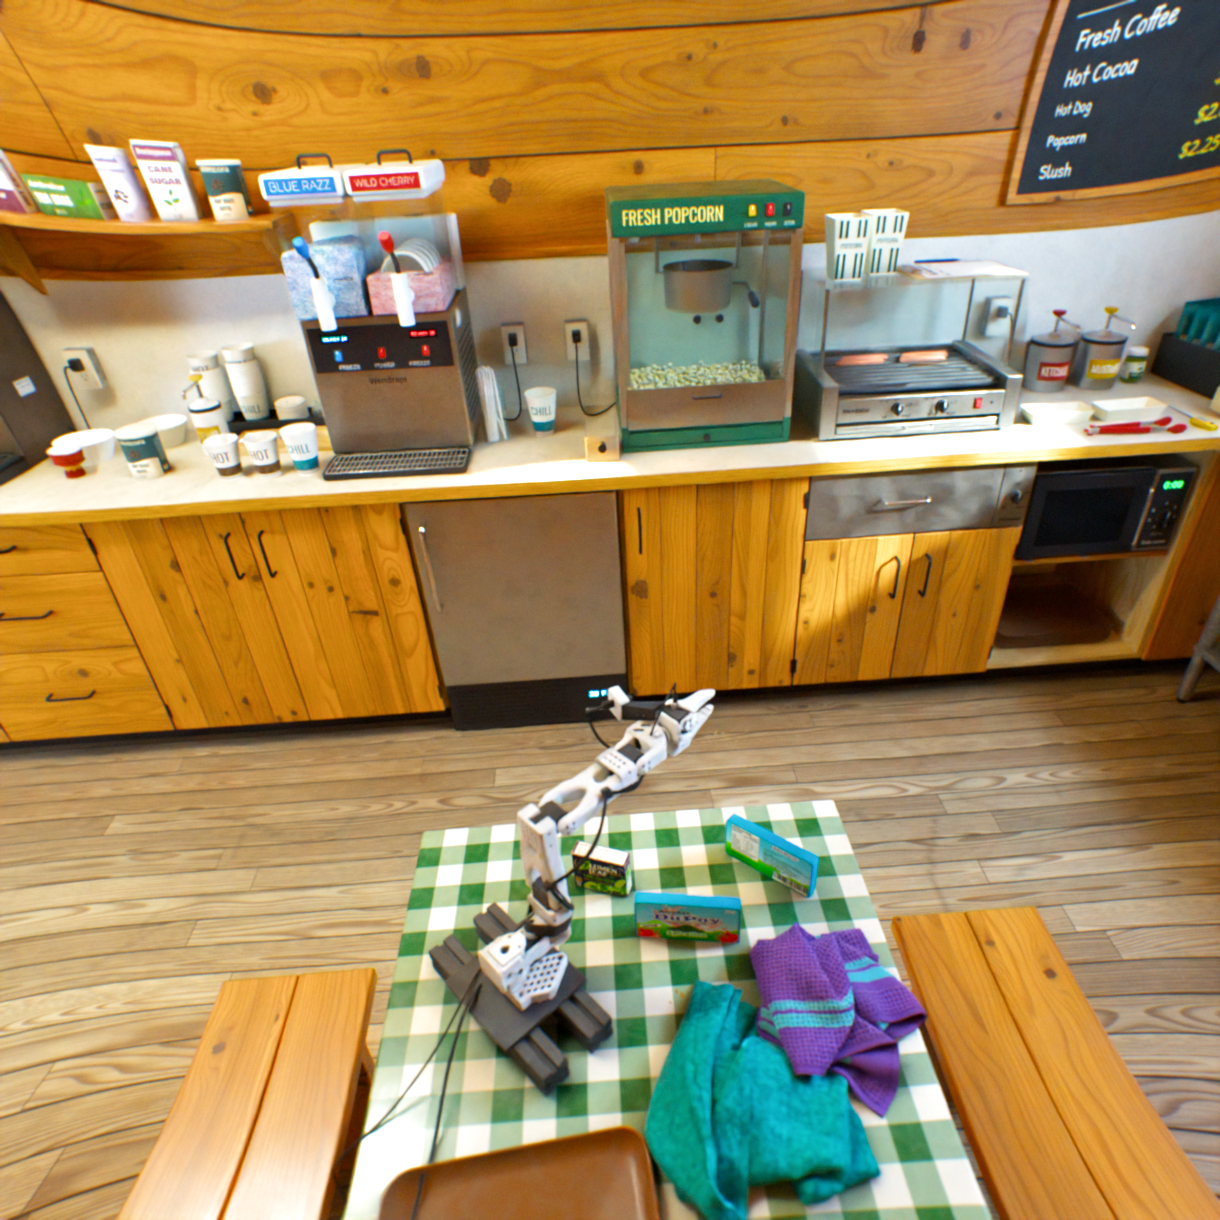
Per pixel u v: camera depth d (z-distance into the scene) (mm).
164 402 2604
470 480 2201
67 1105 1748
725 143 2317
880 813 2321
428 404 2280
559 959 1073
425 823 2360
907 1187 882
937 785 2405
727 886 1228
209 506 2163
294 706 2583
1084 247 2524
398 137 2256
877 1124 935
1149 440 2240
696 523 2321
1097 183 2422
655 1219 849
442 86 2198
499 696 2619
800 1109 931
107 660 2442
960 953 1438
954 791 2381
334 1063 1316
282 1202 1158
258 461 2231
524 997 1020
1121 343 2535
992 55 2252
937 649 2623
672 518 2298
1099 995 1831
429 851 1310
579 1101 972
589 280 2485
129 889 2197
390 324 2154
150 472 2288
